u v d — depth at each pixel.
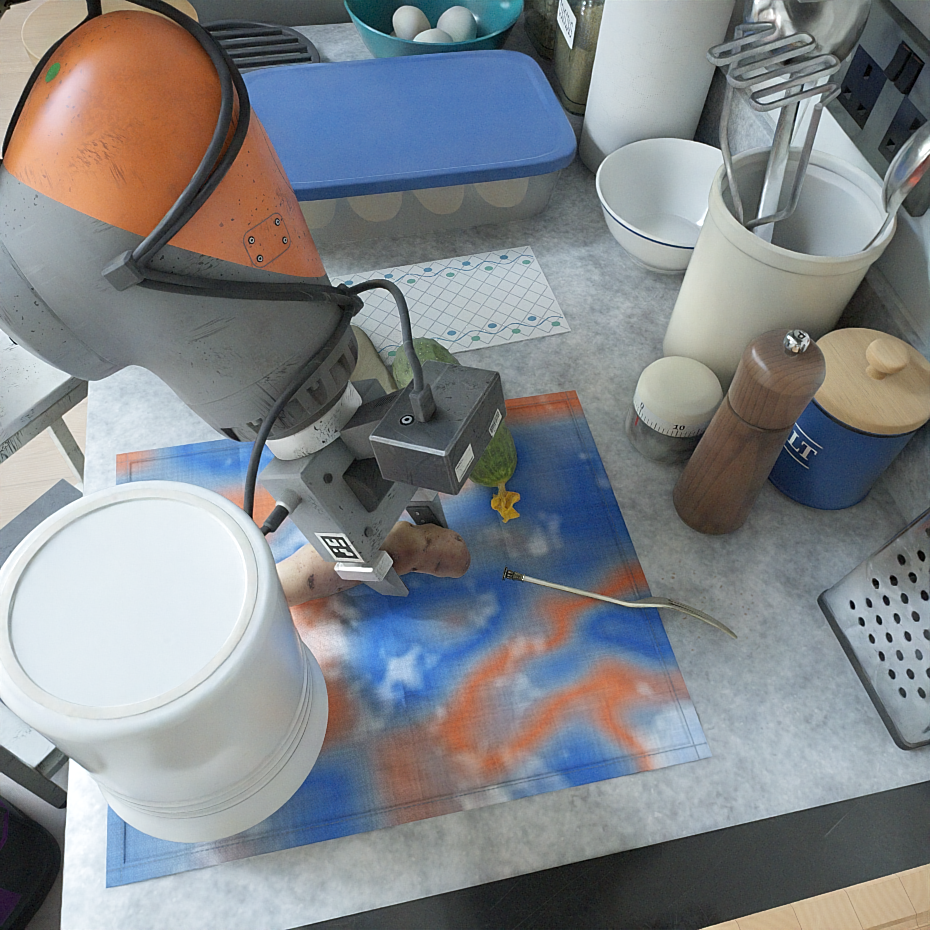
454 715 0.516
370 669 0.530
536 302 0.726
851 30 0.540
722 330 0.611
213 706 0.323
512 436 0.641
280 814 0.479
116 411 0.640
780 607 0.570
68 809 0.477
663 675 0.537
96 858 0.463
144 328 0.390
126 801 0.397
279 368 0.421
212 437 0.630
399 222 0.781
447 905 0.454
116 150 0.351
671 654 0.545
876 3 0.577
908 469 0.610
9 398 0.853
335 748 0.501
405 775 0.494
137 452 0.618
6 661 0.321
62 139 0.351
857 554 0.597
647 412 0.603
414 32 0.904
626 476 0.627
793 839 0.481
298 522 0.499
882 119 0.588
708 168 0.772
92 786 0.484
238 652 0.327
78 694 0.316
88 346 0.396
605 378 0.682
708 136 0.824
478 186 0.788
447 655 0.538
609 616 0.559
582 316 0.721
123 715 0.311
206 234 0.375
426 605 0.557
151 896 0.453
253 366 0.416
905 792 0.499
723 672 0.541
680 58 0.719
